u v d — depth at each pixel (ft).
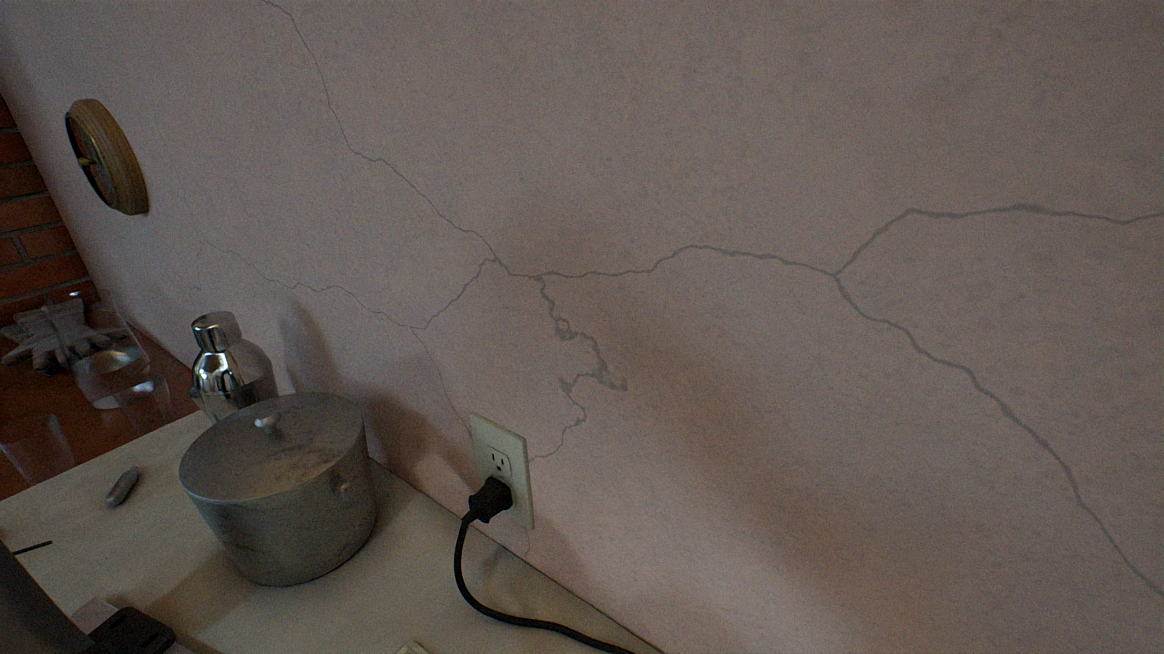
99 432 3.314
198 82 2.087
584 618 1.806
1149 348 0.727
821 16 0.801
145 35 2.205
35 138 4.016
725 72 0.913
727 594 1.421
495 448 1.799
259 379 2.230
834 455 1.073
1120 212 0.692
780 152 0.911
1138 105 0.647
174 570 2.011
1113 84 0.652
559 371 1.475
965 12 0.706
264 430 1.912
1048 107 0.694
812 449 1.097
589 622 1.794
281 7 1.583
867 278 0.906
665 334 1.207
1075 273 0.742
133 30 2.255
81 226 4.241
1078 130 0.686
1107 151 0.677
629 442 1.418
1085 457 0.820
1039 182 0.728
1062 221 0.729
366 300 1.965
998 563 0.962
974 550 0.978
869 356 0.955
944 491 0.969
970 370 0.867
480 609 1.789
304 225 2.025
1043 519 0.889
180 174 2.569
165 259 3.248
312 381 2.593
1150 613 0.849
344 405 2.082
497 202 1.363
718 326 1.117
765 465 1.183
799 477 1.143
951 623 1.063
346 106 1.582
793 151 0.898
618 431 1.427
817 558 1.198
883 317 0.915
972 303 0.829
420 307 1.767
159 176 2.751
